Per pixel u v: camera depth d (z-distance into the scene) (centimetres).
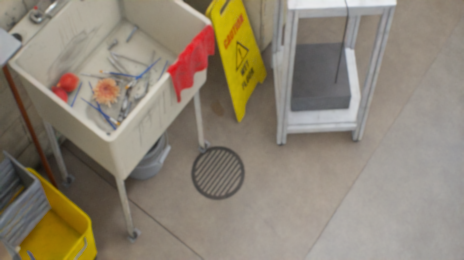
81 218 301.4
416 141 350.9
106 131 289.3
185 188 339.0
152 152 321.3
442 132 353.2
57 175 342.1
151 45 309.3
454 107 360.0
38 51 276.8
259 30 356.2
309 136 352.2
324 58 343.1
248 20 339.1
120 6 309.0
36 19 273.7
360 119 334.2
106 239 327.0
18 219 285.9
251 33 344.4
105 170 343.4
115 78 301.2
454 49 376.7
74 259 286.3
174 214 332.7
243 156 347.0
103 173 342.6
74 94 297.6
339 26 383.7
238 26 332.1
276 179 341.2
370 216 332.3
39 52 277.6
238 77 343.4
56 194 303.0
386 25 281.8
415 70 370.4
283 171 343.2
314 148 349.0
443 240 326.8
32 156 333.2
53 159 346.1
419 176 342.0
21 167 287.5
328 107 339.9
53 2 277.5
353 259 322.5
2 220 276.4
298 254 323.6
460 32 381.9
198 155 347.0
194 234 328.1
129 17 311.7
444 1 391.7
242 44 339.3
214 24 314.0
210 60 373.3
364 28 383.1
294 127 338.4
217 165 344.7
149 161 326.9
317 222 330.9
